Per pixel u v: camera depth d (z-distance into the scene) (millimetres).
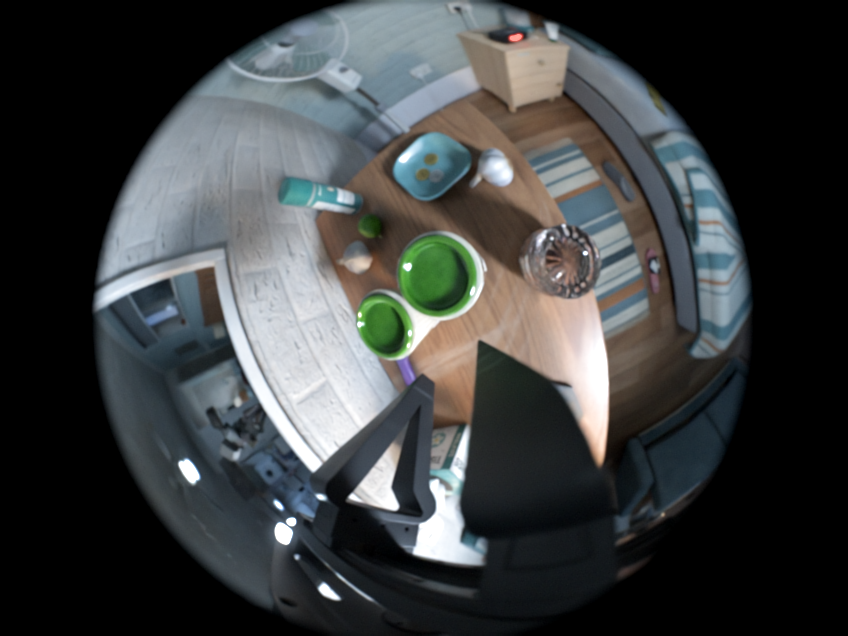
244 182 225
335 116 556
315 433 249
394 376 415
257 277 249
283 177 330
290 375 255
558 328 250
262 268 261
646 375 673
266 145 272
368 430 68
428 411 90
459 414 375
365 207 322
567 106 388
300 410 246
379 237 330
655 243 471
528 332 273
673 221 241
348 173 617
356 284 383
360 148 817
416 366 381
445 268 166
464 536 340
